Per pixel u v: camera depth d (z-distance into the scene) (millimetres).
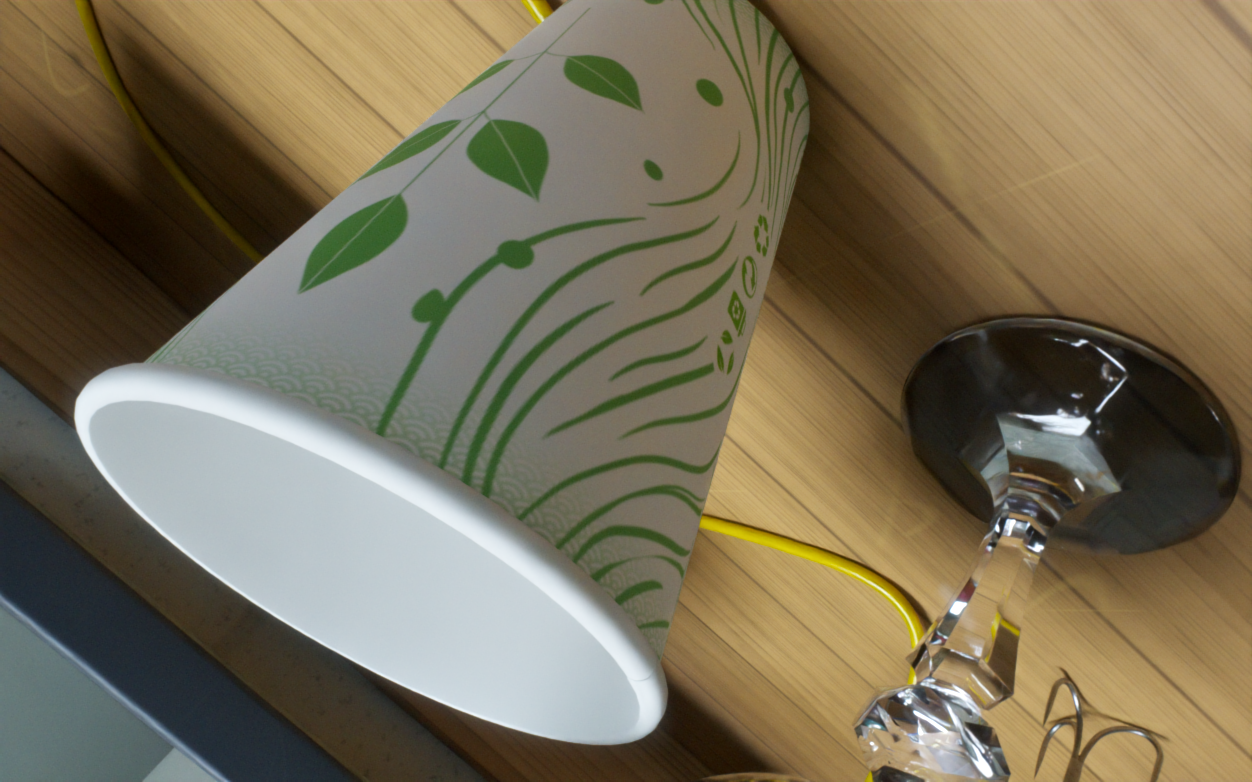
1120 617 208
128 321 401
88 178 374
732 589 304
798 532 259
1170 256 145
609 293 104
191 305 408
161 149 314
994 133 147
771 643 316
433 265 98
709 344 116
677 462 107
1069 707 243
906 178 162
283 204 296
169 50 271
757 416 233
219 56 258
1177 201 138
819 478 236
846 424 216
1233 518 172
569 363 97
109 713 269
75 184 387
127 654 191
